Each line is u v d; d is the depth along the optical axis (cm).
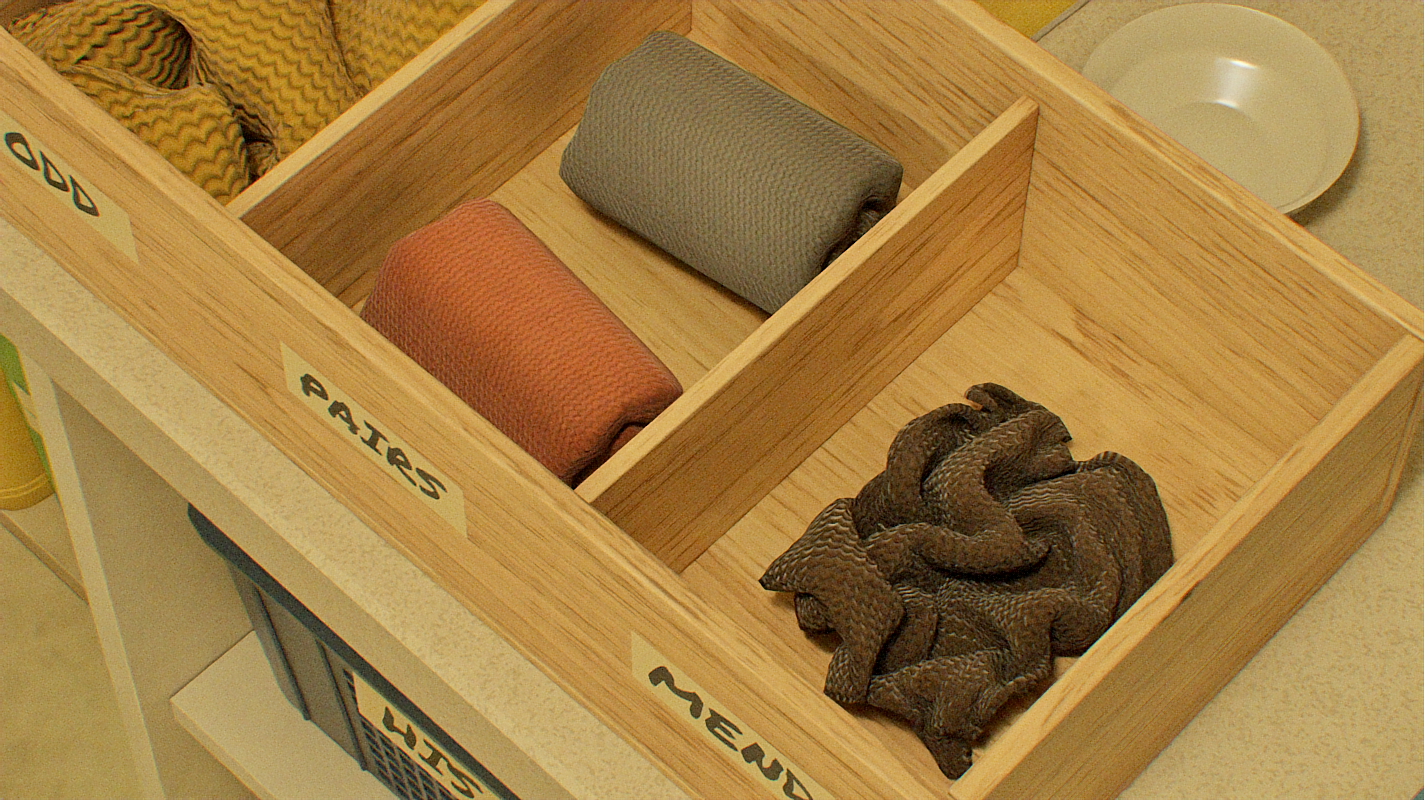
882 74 98.5
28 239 100.7
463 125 97.4
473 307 92.4
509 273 93.1
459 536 90.6
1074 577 93.3
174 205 90.2
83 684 196.0
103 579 130.6
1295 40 102.5
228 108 94.3
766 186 94.9
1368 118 104.0
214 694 140.5
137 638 135.4
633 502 88.3
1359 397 86.8
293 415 93.9
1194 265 93.2
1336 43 105.7
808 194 94.6
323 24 97.6
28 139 95.0
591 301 93.0
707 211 95.7
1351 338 90.1
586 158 97.2
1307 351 91.9
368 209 96.2
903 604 90.8
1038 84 93.0
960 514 92.4
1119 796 91.0
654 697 87.9
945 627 92.2
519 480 85.2
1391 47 105.6
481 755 94.8
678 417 87.7
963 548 91.7
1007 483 94.6
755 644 82.5
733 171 95.3
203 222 89.6
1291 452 85.8
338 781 138.4
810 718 81.5
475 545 90.2
